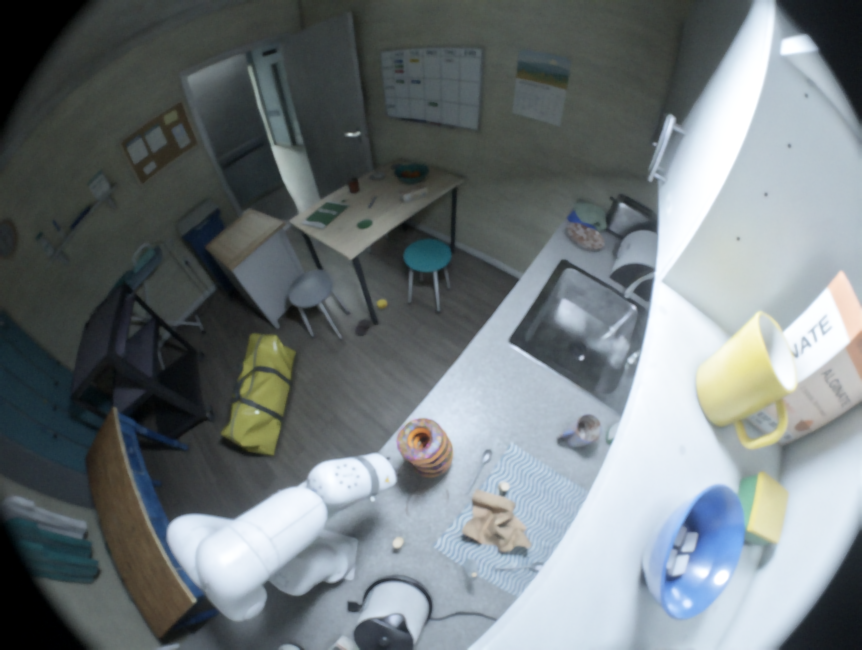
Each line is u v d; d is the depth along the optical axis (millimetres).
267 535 203
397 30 1112
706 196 174
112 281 1228
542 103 1101
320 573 364
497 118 1341
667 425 170
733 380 132
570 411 730
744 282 168
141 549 431
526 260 2048
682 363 201
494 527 517
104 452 649
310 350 1907
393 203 1645
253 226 1622
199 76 1448
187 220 1597
